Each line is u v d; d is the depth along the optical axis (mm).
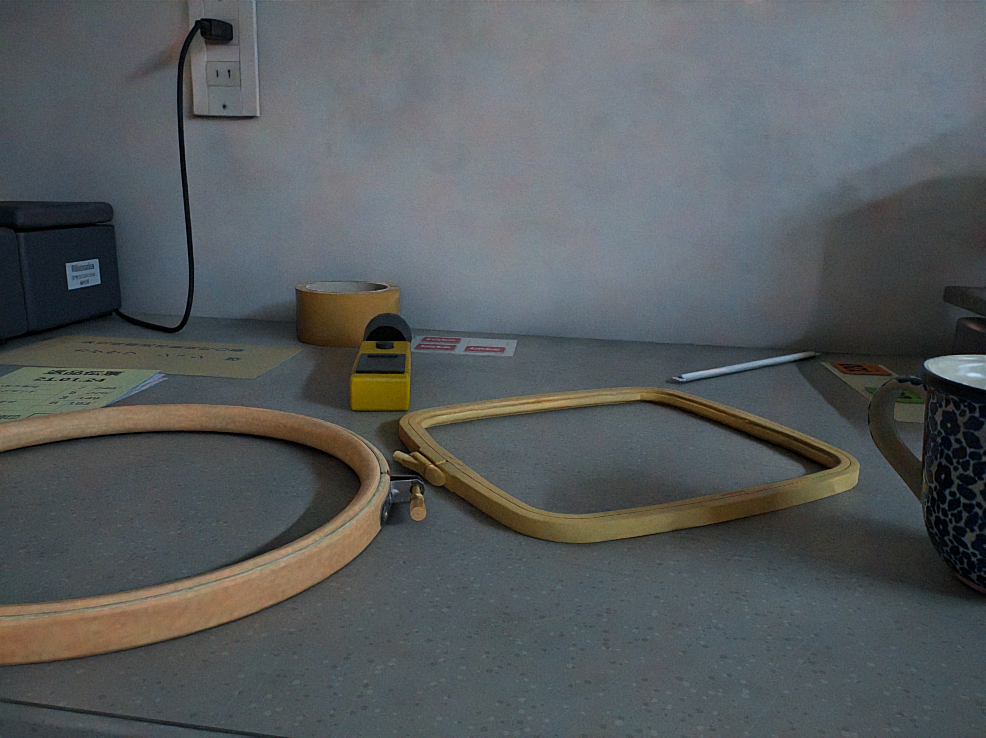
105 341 745
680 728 239
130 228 884
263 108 831
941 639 291
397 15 790
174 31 828
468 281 838
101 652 267
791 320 796
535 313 835
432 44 791
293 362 687
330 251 854
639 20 757
